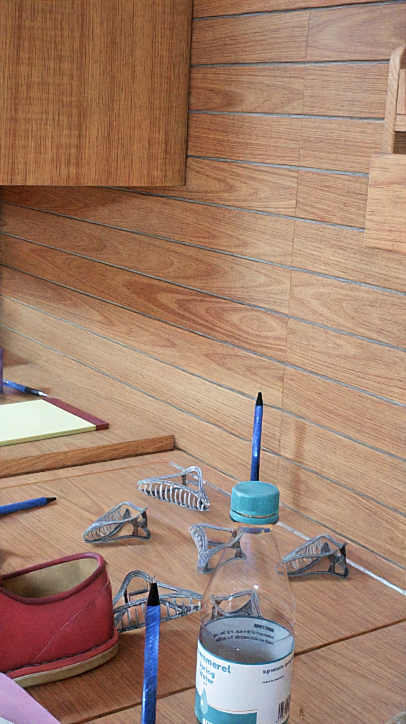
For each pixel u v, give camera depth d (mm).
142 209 1456
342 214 1112
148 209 1443
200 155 1326
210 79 1292
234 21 1241
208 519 1189
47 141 1233
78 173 1265
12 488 1255
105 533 1135
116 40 1255
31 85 1207
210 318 1339
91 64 1244
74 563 889
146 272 1462
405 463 1068
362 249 1091
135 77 1280
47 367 1761
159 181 1331
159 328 1446
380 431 1093
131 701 813
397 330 1059
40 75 1211
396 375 1066
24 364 1783
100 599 859
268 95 1200
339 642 922
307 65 1139
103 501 1228
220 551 1103
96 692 823
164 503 1231
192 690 833
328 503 1175
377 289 1081
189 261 1368
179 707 808
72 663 838
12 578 858
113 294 1547
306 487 1205
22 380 1677
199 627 937
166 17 1286
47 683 833
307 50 1136
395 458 1081
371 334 1091
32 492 1246
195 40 1312
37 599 818
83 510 1197
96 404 1561
